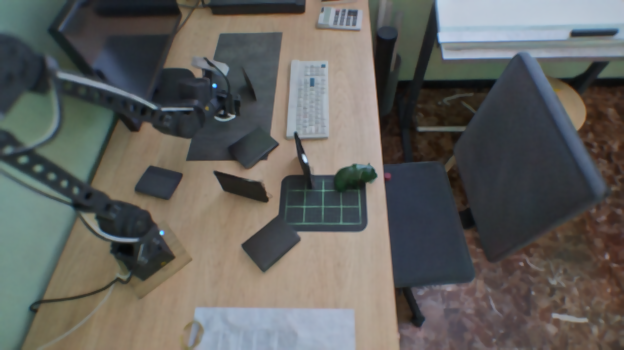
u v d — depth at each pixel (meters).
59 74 0.483
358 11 1.326
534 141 0.776
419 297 1.489
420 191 1.225
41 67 0.468
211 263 0.841
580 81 1.608
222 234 0.879
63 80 0.501
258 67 1.198
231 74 1.184
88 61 0.741
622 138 1.886
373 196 0.921
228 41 1.278
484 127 0.972
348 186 0.937
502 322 1.426
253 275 0.822
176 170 0.987
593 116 1.973
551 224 0.738
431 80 2.071
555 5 1.091
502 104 0.891
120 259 0.765
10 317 0.767
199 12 1.383
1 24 0.748
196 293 0.804
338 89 1.132
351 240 0.859
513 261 1.556
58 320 0.784
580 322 1.416
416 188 1.232
